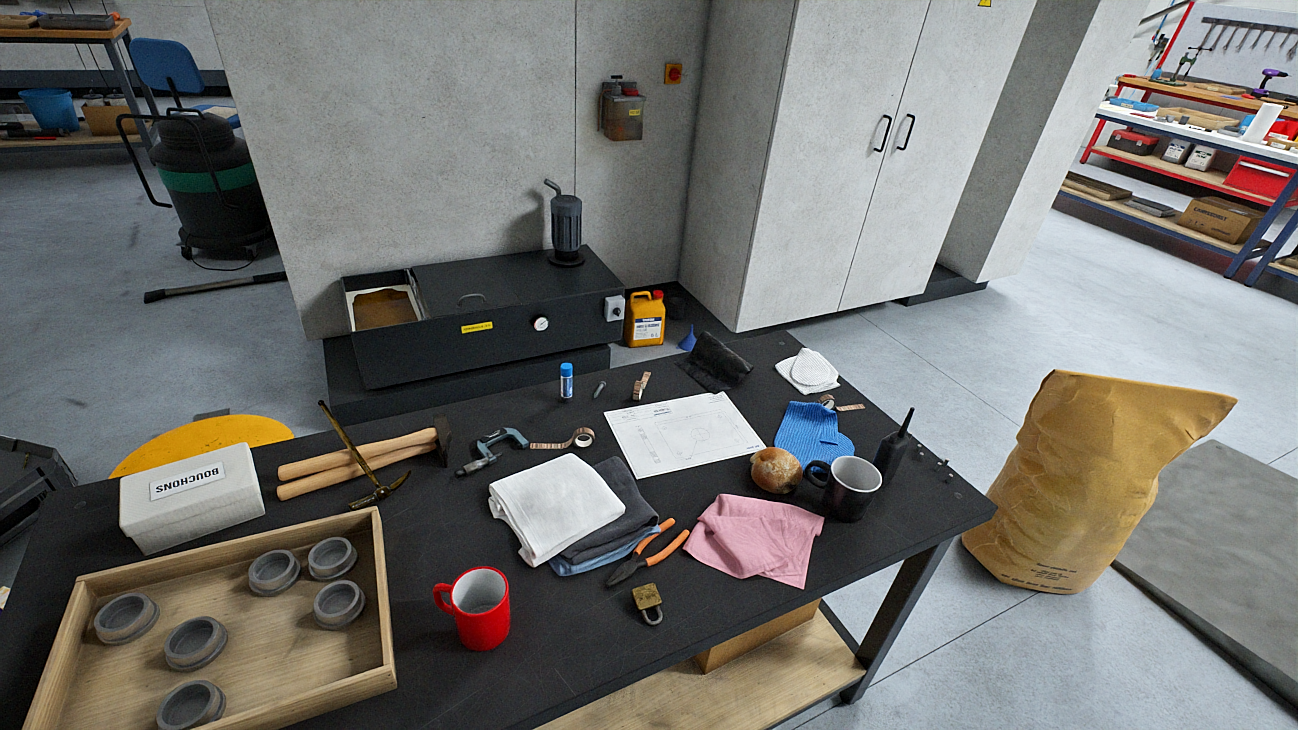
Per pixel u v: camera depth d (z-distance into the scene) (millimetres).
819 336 3262
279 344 2818
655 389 1410
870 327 3386
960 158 2957
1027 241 3637
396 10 2107
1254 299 4114
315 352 2790
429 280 2515
